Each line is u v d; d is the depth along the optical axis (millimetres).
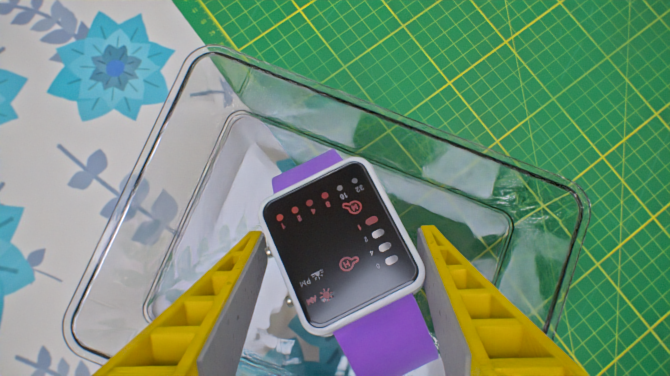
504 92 340
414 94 337
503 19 350
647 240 328
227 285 116
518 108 339
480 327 95
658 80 348
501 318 104
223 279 123
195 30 336
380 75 338
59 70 329
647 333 318
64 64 330
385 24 344
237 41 337
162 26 338
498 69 343
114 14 338
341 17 343
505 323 96
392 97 336
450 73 341
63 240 311
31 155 319
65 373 298
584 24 352
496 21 349
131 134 325
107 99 328
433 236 145
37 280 306
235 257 135
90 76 330
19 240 310
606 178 334
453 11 349
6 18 333
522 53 346
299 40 339
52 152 320
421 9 348
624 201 332
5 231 310
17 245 309
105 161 321
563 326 316
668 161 338
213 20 338
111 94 328
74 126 324
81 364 299
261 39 338
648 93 346
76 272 308
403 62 340
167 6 341
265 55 336
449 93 338
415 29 345
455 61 342
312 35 340
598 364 313
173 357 98
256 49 336
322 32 341
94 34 335
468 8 350
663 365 315
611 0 357
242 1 342
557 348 87
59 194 316
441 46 344
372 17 345
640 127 341
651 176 336
